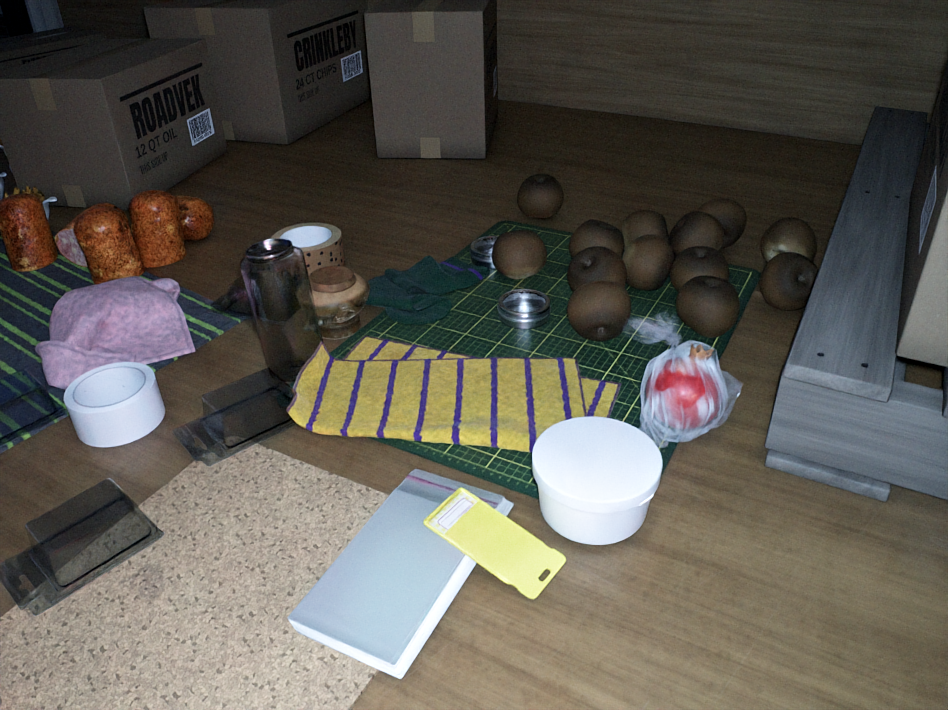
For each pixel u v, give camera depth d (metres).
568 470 0.673
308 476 0.777
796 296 0.997
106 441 0.826
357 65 1.967
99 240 1.106
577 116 1.867
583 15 1.801
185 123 1.543
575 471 0.672
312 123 1.815
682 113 1.801
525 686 0.574
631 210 1.353
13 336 1.034
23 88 1.332
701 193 1.415
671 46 1.736
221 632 0.617
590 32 1.813
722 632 0.609
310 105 1.793
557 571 0.667
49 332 0.995
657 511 0.726
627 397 0.878
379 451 0.814
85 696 0.569
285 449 0.820
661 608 0.631
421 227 1.314
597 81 1.866
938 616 0.611
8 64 2.204
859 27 1.528
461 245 1.247
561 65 1.891
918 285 0.666
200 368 0.960
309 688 0.573
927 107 1.537
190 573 0.671
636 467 0.674
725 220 1.160
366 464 0.796
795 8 1.570
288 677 0.581
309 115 1.797
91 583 0.663
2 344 1.017
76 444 0.836
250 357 0.978
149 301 1.024
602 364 0.936
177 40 1.571
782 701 0.555
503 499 0.732
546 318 1.018
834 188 1.423
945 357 0.683
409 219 1.346
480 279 1.131
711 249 1.046
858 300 0.801
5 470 0.801
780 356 0.945
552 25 1.851
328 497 0.750
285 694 0.569
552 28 1.855
